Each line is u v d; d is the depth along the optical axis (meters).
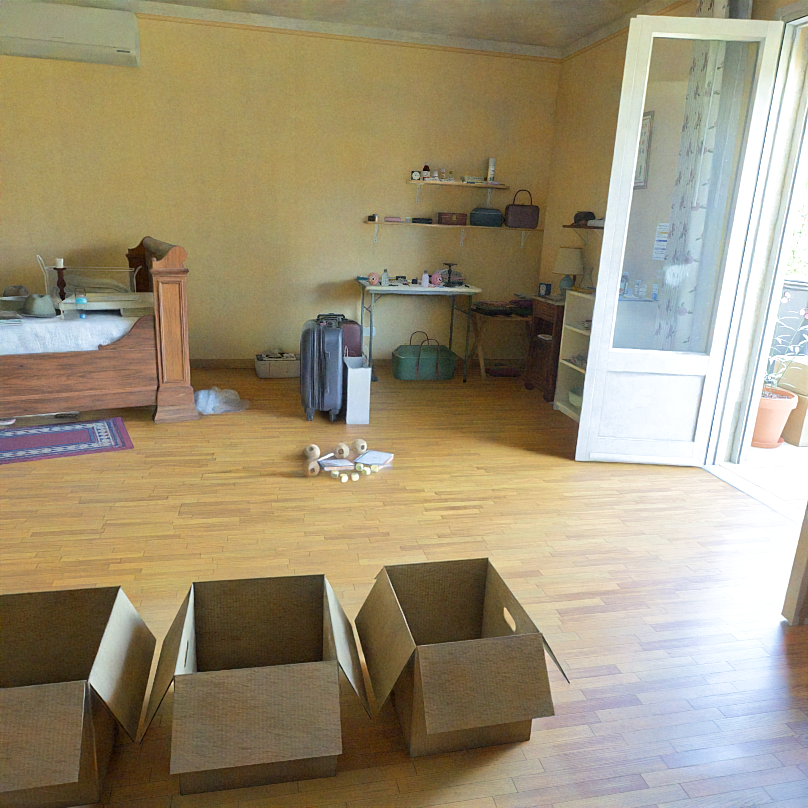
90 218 4.624
